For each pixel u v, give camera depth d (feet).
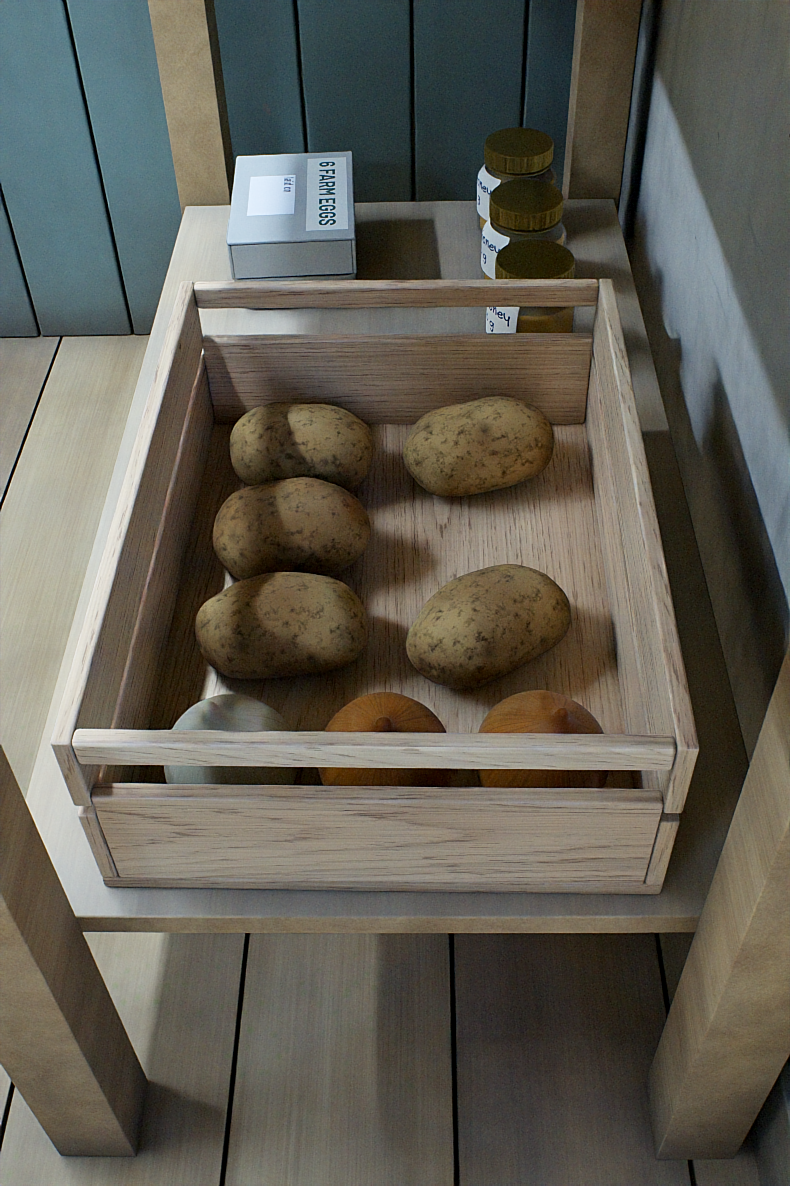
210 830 1.979
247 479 2.748
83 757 1.843
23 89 3.925
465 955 2.792
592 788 1.911
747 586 2.586
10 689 3.394
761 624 2.480
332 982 2.755
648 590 2.044
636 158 3.856
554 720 2.027
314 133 4.024
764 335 2.436
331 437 2.661
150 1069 2.622
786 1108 2.240
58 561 3.753
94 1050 2.185
